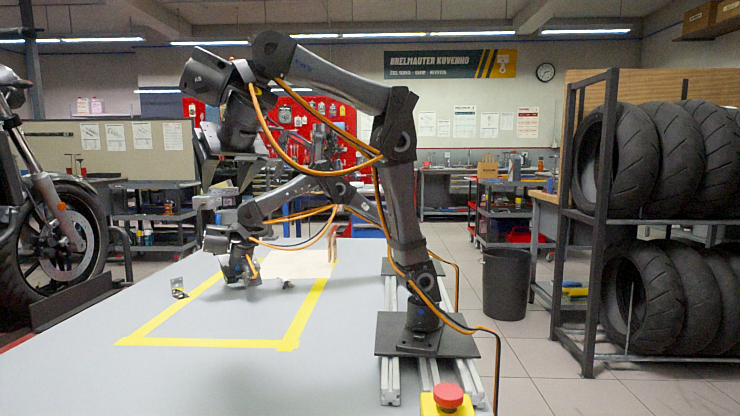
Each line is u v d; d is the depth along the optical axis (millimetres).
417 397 642
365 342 826
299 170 580
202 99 611
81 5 5760
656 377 2085
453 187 6397
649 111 1971
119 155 4491
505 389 1987
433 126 6811
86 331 883
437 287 748
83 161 4519
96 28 6906
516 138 6786
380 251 1568
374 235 2937
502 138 6796
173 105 6949
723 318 1952
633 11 6177
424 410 526
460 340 756
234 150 667
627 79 2387
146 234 4166
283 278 1175
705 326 1918
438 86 6710
